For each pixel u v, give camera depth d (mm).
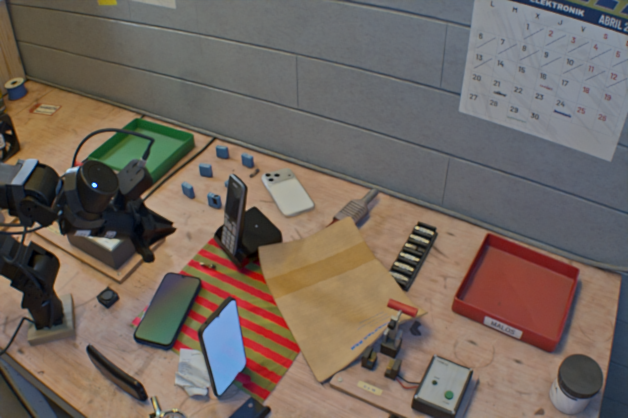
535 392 810
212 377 783
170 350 899
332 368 854
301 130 1234
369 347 848
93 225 773
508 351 874
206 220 1144
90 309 966
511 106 936
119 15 1324
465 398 800
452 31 919
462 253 1052
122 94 1499
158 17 1259
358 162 1201
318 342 903
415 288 990
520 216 1057
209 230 1121
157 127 1381
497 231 1085
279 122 1254
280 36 1116
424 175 1128
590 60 810
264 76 1199
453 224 1115
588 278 985
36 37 1571
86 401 820
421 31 951
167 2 1215
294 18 1073
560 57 837
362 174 1214
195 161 1304
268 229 1048
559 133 913
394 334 842
